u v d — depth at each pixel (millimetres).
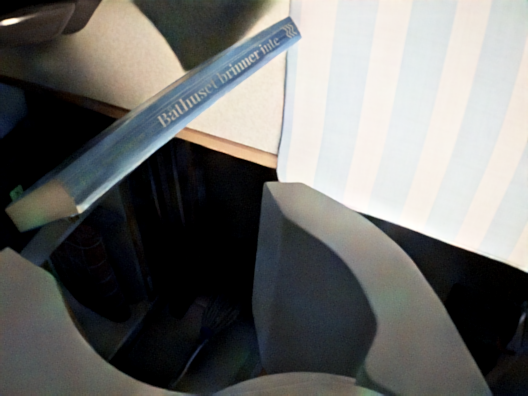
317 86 305
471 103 260
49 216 194
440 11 234
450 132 280
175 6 316
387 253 108
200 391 2004
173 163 1581
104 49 375
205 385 2028
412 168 310
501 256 313
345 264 104
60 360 75
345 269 105
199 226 1845
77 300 1548
